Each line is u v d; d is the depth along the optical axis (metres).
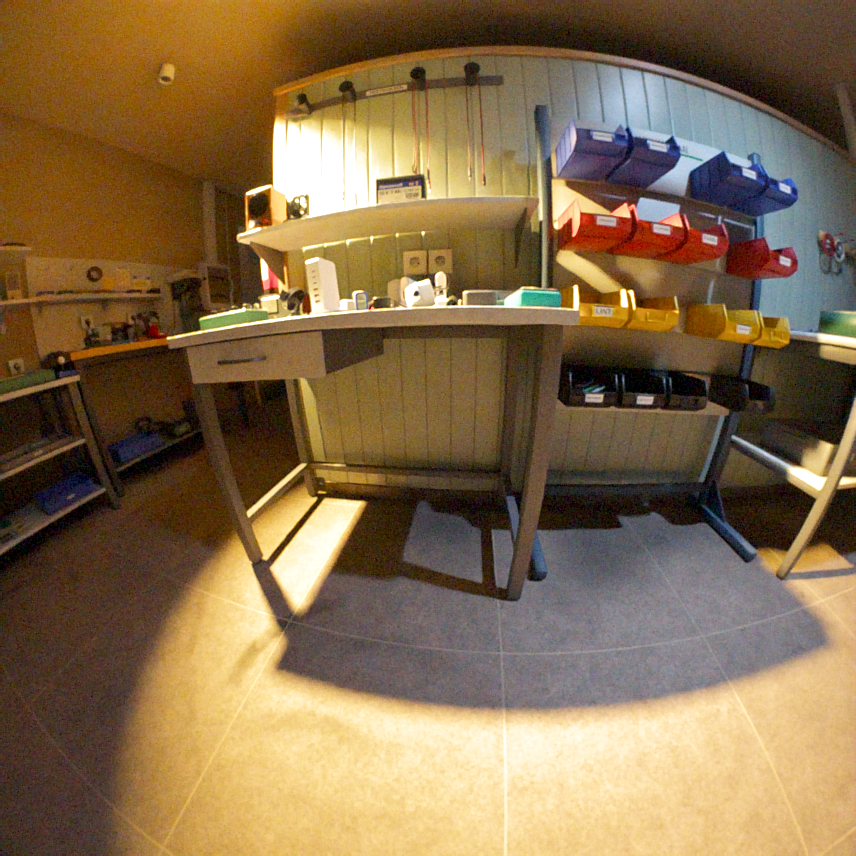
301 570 0.863
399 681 0.535
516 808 0.274
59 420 1.083
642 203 0.676
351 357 0.722
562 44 0.800
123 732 0.284
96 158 0.918
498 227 0.845
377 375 1.109
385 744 0.400
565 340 0.876
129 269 1.430
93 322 1.243
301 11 0.596
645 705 0.403
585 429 1.062
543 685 0.502
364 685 0.522
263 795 0.272
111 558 0.765
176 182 1.613
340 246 0.952
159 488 1.295
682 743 0.301
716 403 0.785
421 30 0.796
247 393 2.955
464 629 0.668
